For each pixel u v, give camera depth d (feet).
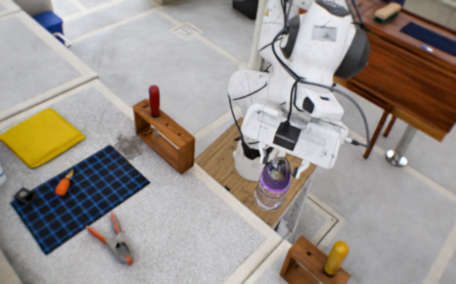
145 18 10.823
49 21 8.543
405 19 6.647
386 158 7.702
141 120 3.990
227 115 8.243
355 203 6.868
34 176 3.589
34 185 3.518
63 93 4.510
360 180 7.262
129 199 3.501
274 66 3.835
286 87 2.353
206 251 3.205
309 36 2.193
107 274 2.994
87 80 4.679
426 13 10.280
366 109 8.798
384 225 6.589
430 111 6.140
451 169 7.680
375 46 6.309
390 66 6.280
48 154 3.762
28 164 3.660
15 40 5.109
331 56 2.197
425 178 7.454
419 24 6.560
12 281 2.897
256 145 4.254
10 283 2.886
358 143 2.376
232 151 4.877
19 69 4.684
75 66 4.831
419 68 5.959
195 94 8.638
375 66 6.468
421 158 7.826
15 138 3.841
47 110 4.172
